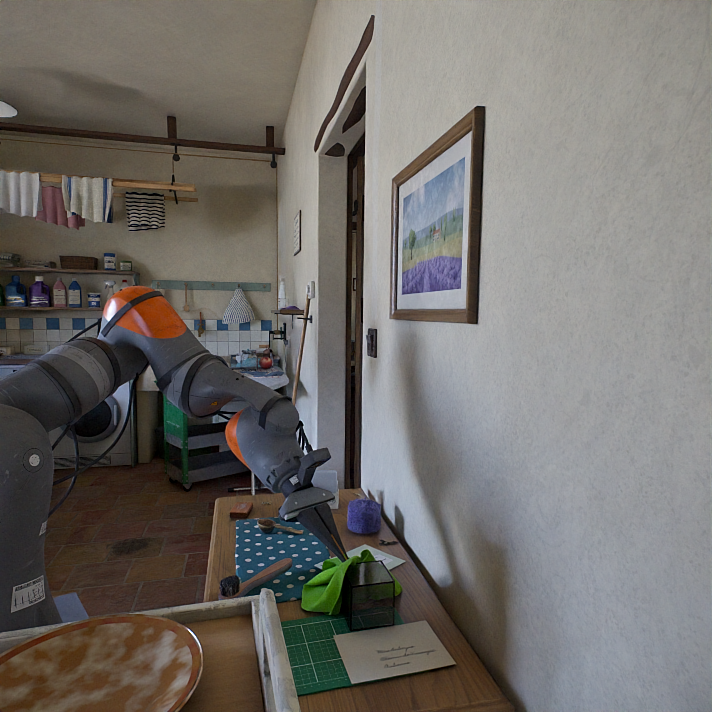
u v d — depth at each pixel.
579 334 0.609
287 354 4.169
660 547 0.498
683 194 0.469
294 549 1.175
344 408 2.686
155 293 1.163
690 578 0.466
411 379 1.196
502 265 0.783
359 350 2.686
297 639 0.855
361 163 2.607
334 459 2.697
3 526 0.826
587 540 0.600
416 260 1.143
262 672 0.414
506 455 0.776
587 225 0.595
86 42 2.915
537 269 0.693
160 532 3.094
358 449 2.731
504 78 0.777
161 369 1.123
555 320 0.654
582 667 0.613
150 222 4.170
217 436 3.862
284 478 1.044
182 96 3.598
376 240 1.486
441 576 1.030
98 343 1.070
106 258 4.585
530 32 0.709
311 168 2.751
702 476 0.453
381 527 1.304
